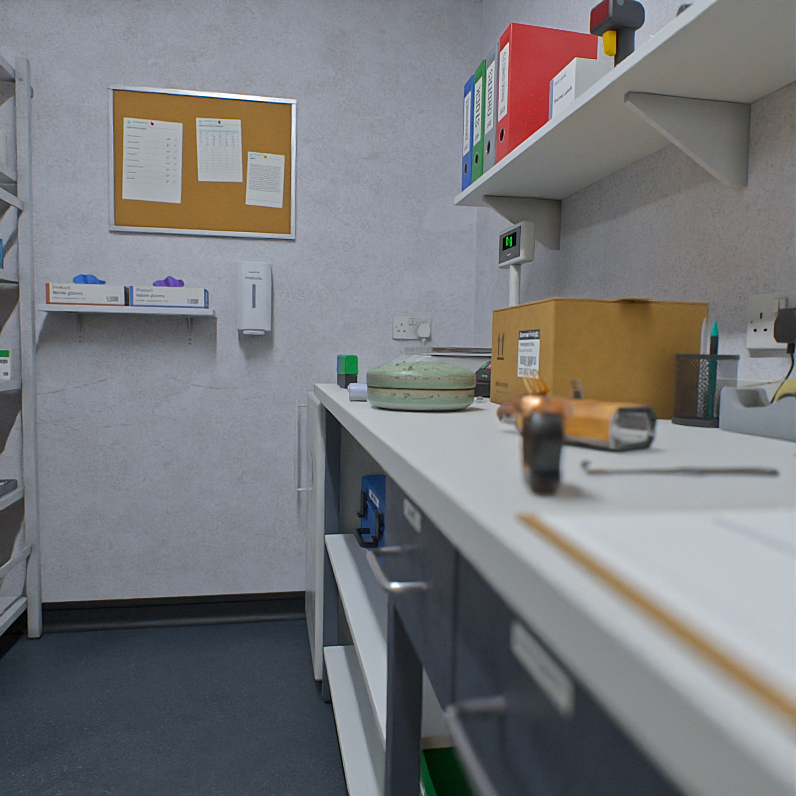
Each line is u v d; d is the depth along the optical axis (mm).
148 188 2264
